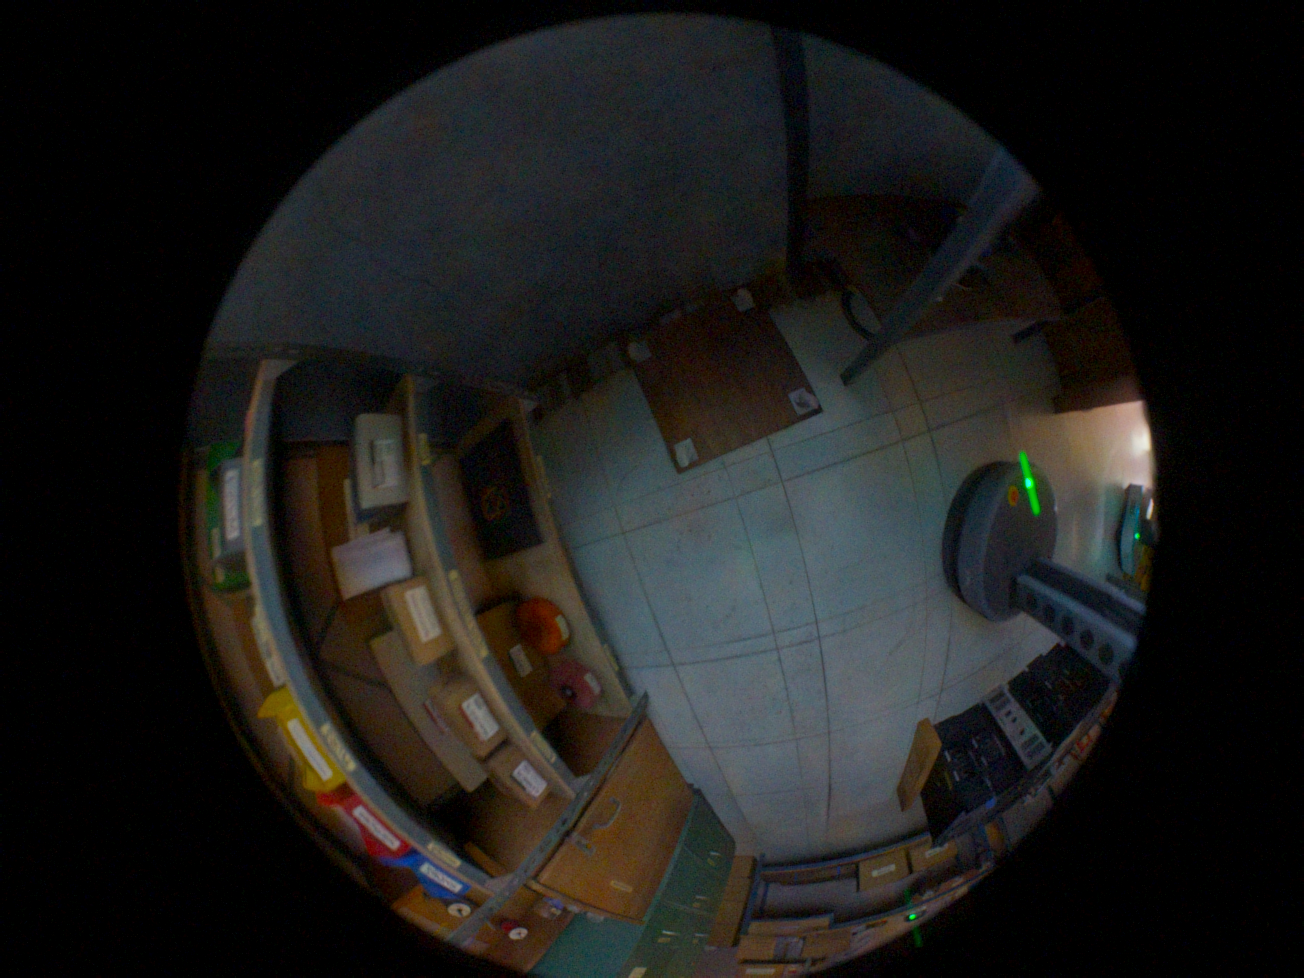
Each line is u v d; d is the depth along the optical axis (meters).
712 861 0.636
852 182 0.235
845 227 0.301
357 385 0.375
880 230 0.273
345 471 0.408
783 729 0.772
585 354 0.831
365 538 0.413
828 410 0.645
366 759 0.197
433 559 0.430
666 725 0.925
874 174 0.186
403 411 0.441
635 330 0.785
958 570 0.450
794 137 0.140
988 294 0.197
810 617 0.717
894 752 0.614
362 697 0.326
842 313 0.584
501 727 0.443
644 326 0.774
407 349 0.409
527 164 0.164
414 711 0.394
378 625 0.488
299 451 0.307
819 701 0.723
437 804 0.302
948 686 0.540
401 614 0.358
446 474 0.909
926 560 0.583
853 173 0.206
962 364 0.461
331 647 0.304
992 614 0.340
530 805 0.355
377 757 0.247
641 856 0.425
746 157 0.221
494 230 0.267
